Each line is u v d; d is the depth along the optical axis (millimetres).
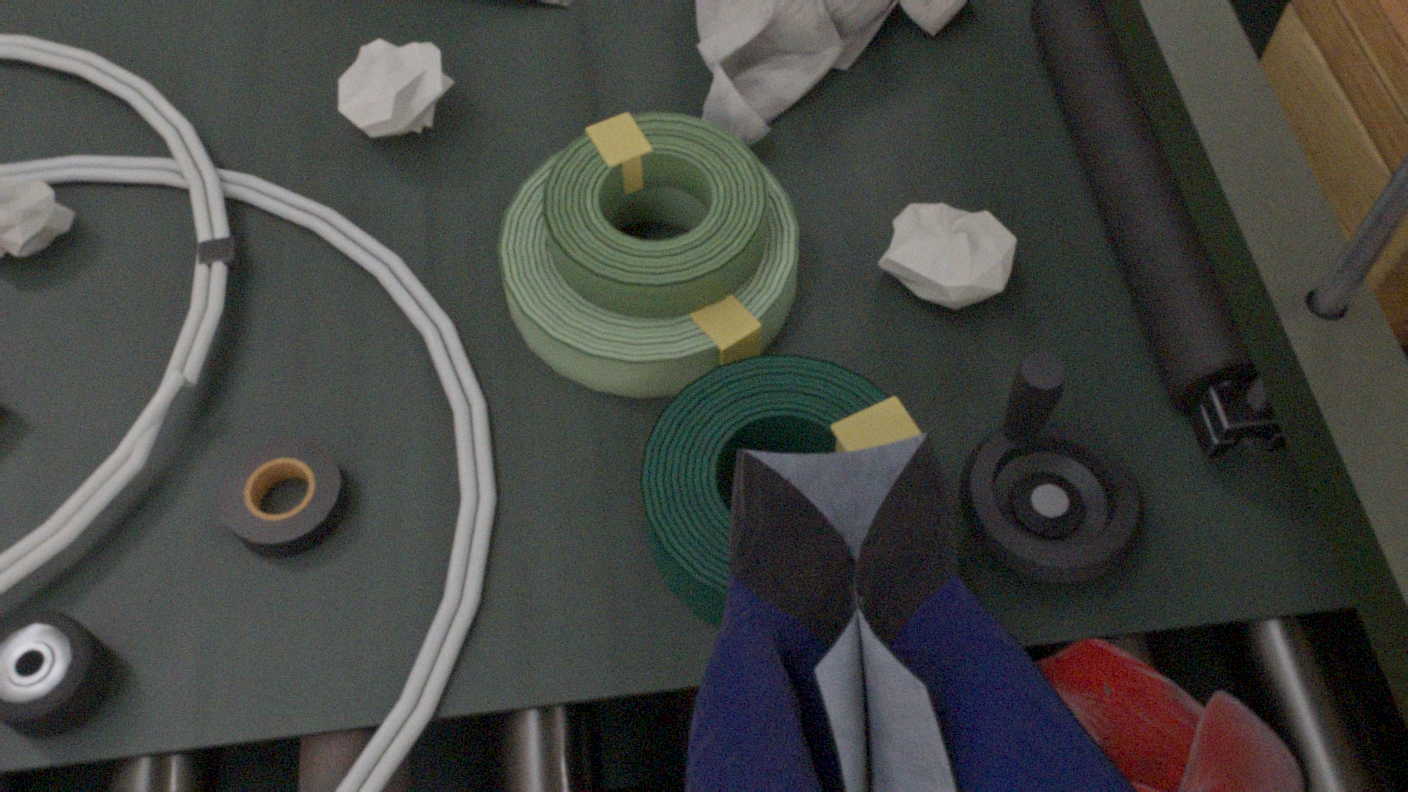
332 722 536
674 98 722
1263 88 555
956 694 485
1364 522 449
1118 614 555
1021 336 633
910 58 736
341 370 629
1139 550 571
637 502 588
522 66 737
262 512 571
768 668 474
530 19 758
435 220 678
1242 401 556
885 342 632
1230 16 579
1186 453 597
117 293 656
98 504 569
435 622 550
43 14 767
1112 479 553
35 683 521
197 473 600
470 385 614
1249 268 510
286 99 727
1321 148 603
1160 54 570
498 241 632
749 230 601
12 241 646
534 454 602
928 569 499
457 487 593
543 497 590
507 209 643
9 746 532
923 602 498
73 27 761
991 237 617
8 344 640
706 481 548
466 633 551
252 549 575
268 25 759
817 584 498
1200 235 550
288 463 585
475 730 679
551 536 579
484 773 667
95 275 662
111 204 688
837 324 638
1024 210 675
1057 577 533
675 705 685
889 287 650
